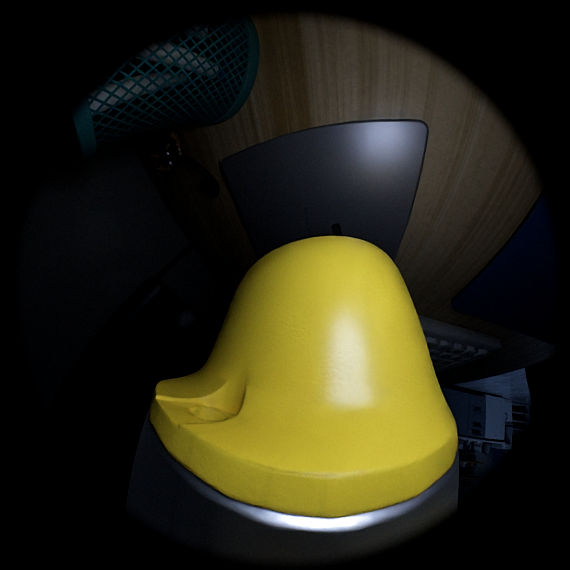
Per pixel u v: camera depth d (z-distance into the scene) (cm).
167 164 10.3
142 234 18.0
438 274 9.0
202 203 15.4
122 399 5.6
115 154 10.0
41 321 6.4
